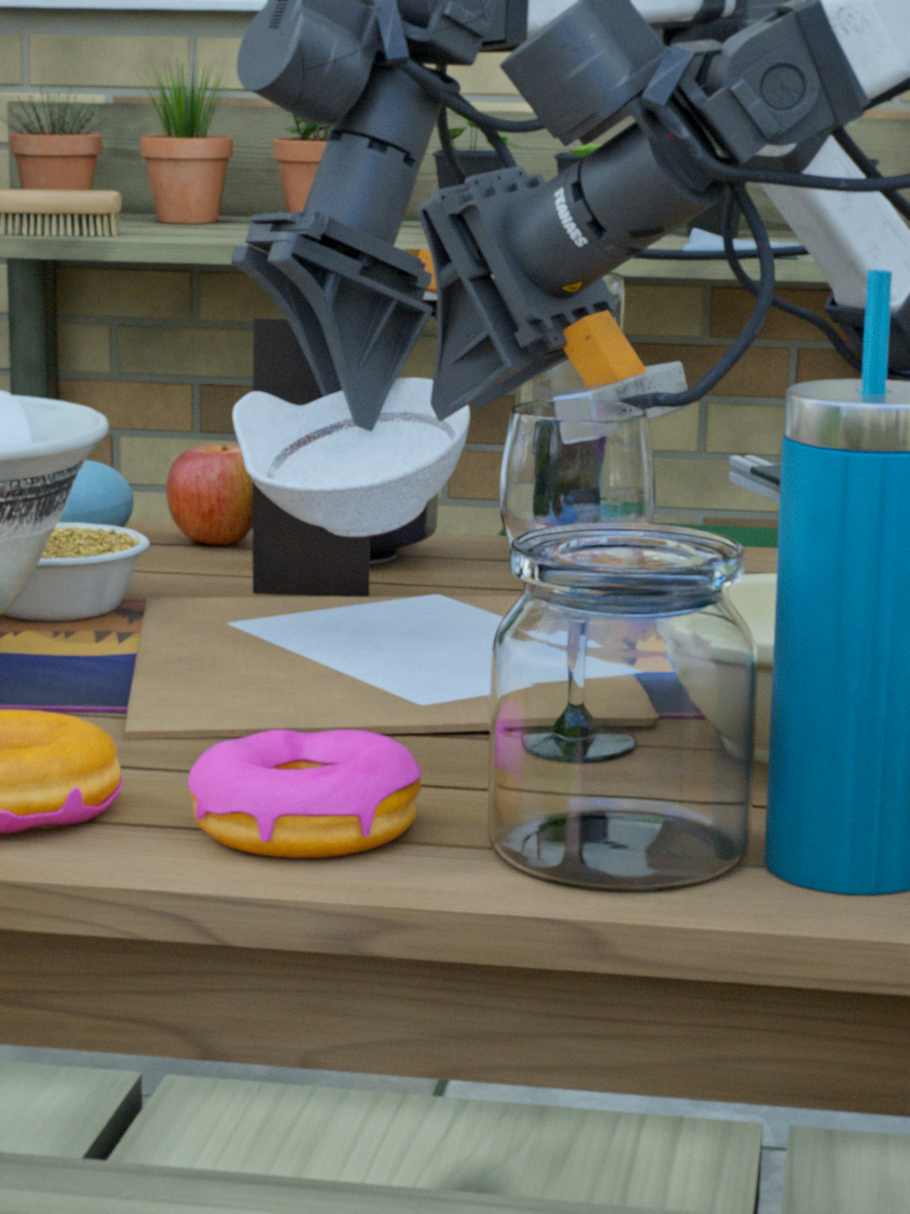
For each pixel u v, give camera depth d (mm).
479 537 1773
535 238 1315
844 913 1044
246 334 3366
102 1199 404
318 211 1468
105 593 1508
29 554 1347
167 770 1229
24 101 3333
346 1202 404
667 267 2839
